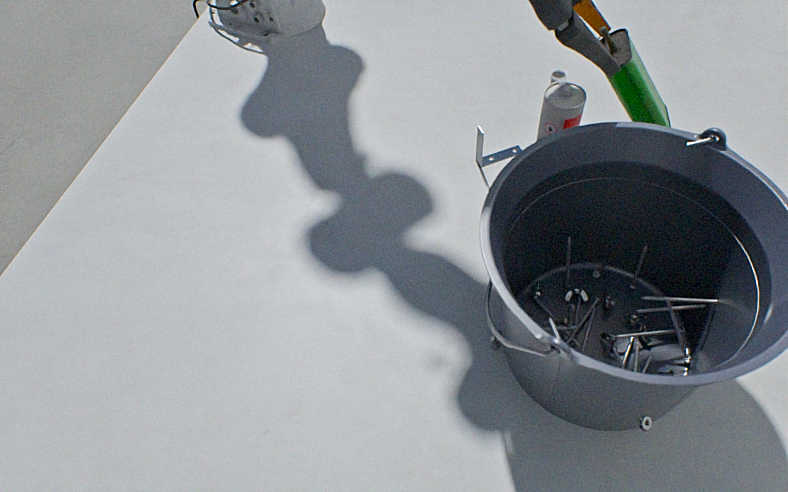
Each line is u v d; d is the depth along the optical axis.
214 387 0.784
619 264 0.850
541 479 0.707
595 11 0.713
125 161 1.010
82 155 2.024
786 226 0.625
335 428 0.749
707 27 1.153
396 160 0.991
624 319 0.814
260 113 1.063
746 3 1.190
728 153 0.671
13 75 2.265
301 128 1.039
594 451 0.723
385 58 1.134
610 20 1.174
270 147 1.017
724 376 0.528
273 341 0.817
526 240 0.769
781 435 0.726
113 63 2.284
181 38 2.354
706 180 0.692
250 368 0.797
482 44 1.147
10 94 2.206
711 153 0.679
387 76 1.106
